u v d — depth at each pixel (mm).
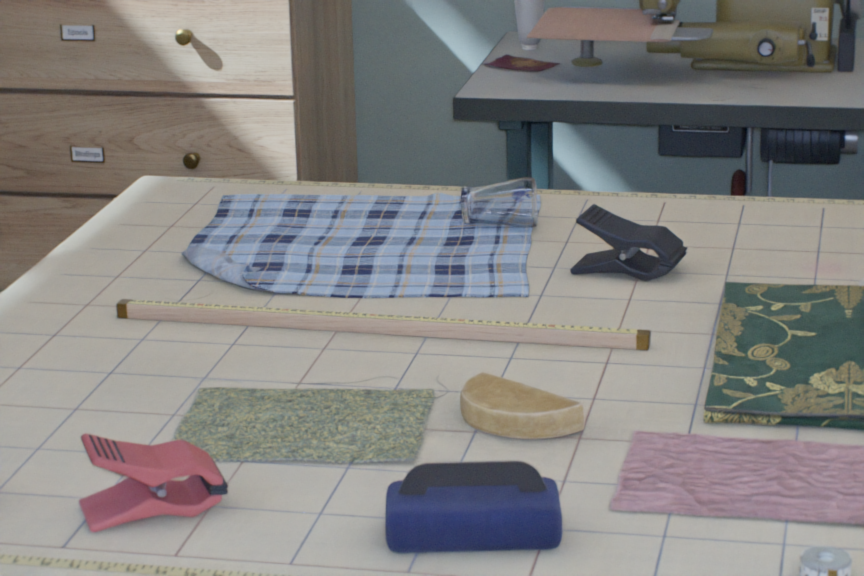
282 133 4104
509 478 1826
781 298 2361
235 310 2361
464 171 4562
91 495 1917
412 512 1800
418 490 1829
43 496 1944
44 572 1799
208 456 1930
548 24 3917
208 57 4085
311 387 2184
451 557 1805
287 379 2207
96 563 1809
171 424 2099
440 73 4502
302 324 2346
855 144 4063
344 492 1936
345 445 2032
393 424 2073
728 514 1865
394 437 2042
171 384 2202
